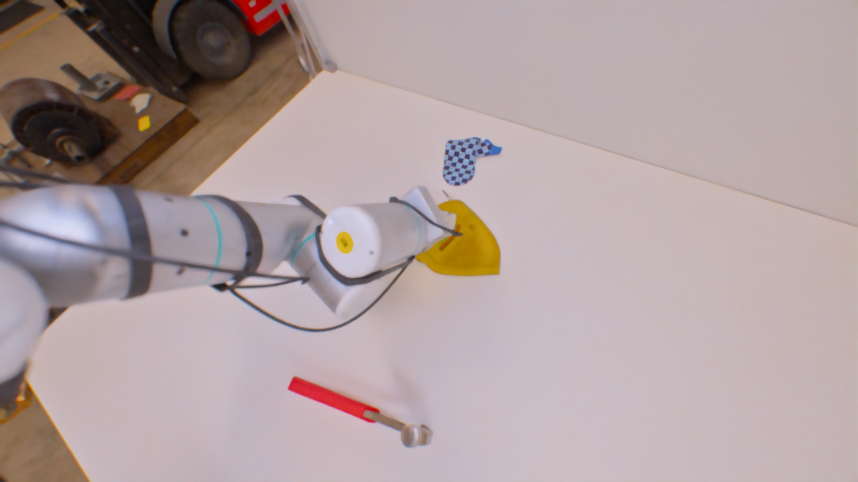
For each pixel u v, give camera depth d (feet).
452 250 2.526
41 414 5.391
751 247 2.278
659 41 2.012
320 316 2.535
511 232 2.625
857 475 1.660
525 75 2.713
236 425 2.246
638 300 2.227
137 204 0.917
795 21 1.633
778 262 2.204
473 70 2.965
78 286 0.829
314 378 2.316
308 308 2.584
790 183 2.253
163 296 2.856
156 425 2.331
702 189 2.545
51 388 2.600
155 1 9.609
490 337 2.262
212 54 8.827
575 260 2.431
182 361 2.535
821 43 1.644
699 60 1.978
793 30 1.661
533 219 2.651
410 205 1.654
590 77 2.427
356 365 2.313
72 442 2.366
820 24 1.595
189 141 8.308
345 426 2.137
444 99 3.478
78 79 8.962
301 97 3.935
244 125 8.270
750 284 2.165
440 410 2.095
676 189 2.580
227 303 2.721
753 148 2.204
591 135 2.828
